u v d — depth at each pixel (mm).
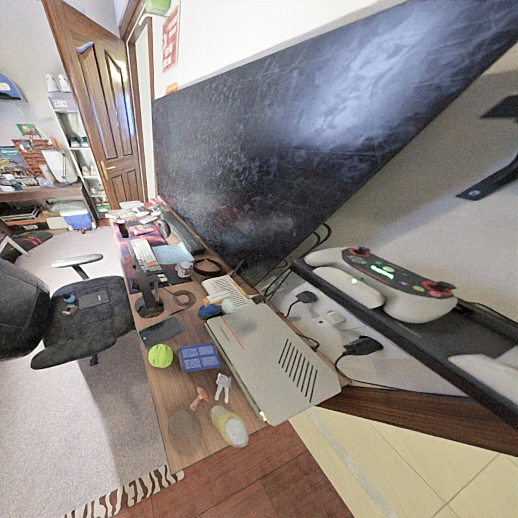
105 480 677
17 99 1446
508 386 168
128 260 876
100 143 1550
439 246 285
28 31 1315
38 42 1367
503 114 133
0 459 718
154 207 1367
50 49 1410
